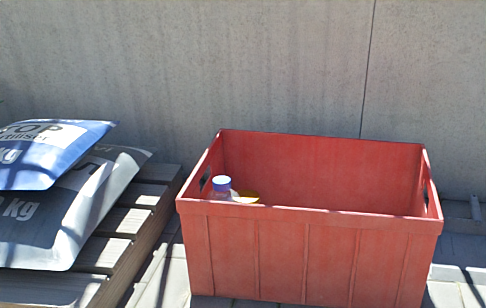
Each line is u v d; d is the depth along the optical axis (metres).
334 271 0.980
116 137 1.415
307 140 1.182
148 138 1.408
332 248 0.946
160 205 1.210
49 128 1.024
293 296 1.031
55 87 1.340
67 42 1.264
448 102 1.272
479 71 1.219
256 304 1.038
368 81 1.257
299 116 1.329
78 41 1.260
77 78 1.319
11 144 0.954
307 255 0.958
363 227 0.906
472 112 1.282
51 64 1.303
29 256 0.874
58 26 1.242
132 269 1.073
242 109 1.332
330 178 1.239
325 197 1.273
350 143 1.177
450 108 1.281
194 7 1.187
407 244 0.923
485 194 1.422
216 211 0.913
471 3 1.130
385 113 1.304
